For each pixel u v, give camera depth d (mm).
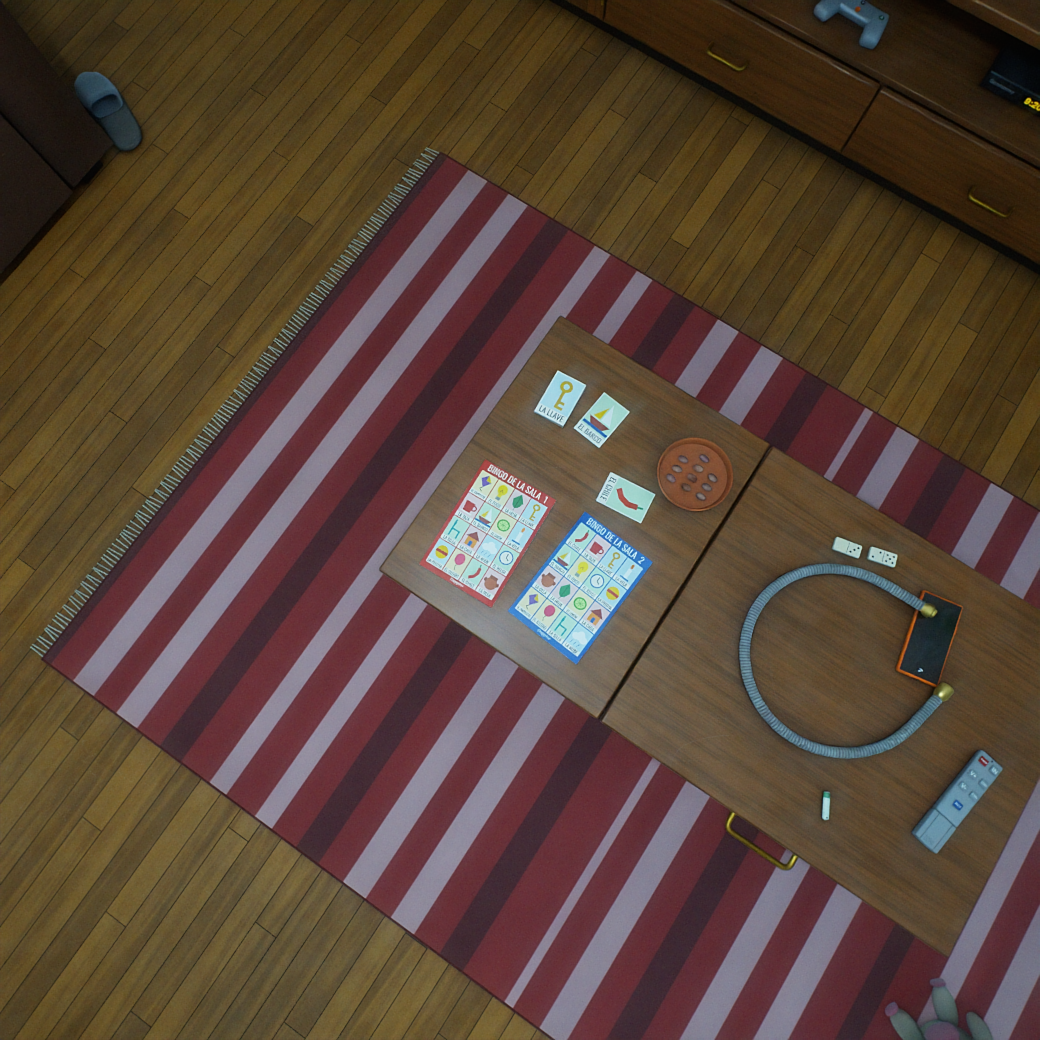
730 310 1871
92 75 1963
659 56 2000
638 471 1321
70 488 1777
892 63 1646
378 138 1969
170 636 1701
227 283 1885
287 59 2018
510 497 1309
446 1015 1551
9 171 1683
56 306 1871
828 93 1736
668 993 1554
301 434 1798
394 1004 1555
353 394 1819
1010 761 1223
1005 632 1265
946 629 1256
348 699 1673
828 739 1229
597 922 1581
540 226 1911
